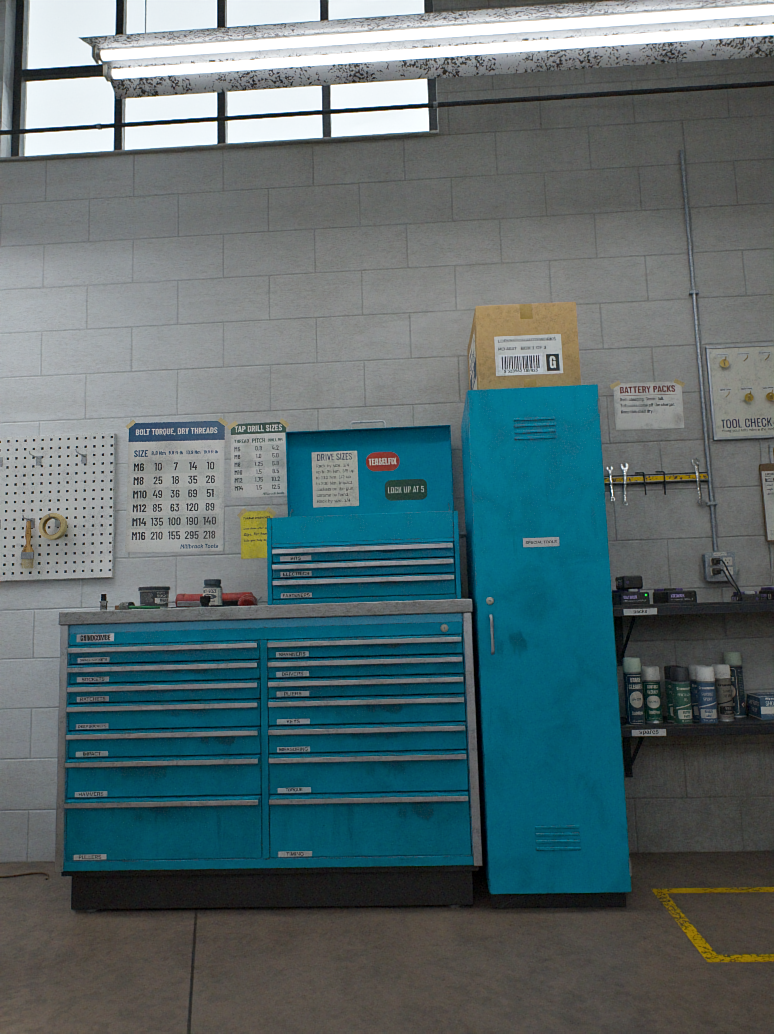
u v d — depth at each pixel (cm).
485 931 222.4
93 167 333.5
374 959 206.9
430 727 239.6
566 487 248.9
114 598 309.2
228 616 248.8
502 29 222.7
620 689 294.1
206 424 316.1
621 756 237.6
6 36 345.3
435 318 316.6
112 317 324.3
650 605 269.1
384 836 238.8
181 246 326.6
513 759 239.2
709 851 285.2
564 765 238.1
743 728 262.2
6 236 331.6
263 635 248.6
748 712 290.6
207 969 204.2
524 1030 170.3
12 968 208.3
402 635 246.4
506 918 231.0
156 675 248.9
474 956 206.8
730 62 323.6
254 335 319.9
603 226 317.6
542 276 316.4
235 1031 173.6
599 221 318.0
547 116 325.0
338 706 244.5
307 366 317.0
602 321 312.6
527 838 236.0
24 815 300.4
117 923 236.5
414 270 319.7
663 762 290.0
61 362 323.0
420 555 257.7
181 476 313.9
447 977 195.7
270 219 326.0
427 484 304.0
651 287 313.3
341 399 314.4
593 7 217.3
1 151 337.5
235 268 324.1
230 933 226.5
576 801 236.6
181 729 246.3
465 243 319.9
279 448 313.2
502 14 219.1
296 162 328.6
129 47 229.9
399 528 259.2
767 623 294.3
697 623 295.7
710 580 292.4
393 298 318.6
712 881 255.7
